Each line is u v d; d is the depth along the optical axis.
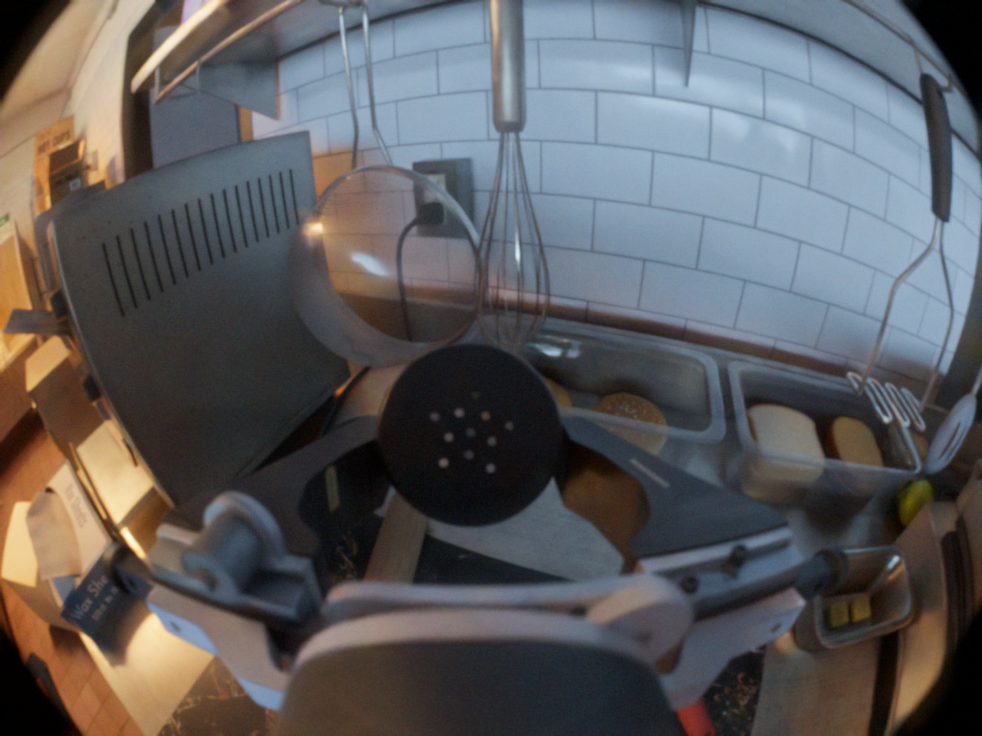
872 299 0.373
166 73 0.322
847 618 0.197
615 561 0.340
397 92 0.511
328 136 0.594
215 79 0.420
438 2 0.389
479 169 0.541
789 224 0.399
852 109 0.253
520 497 0.117
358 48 0.481
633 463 0.103
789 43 0.252
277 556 0.059
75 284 0.175
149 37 0.669
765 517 0.070
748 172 0.392
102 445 0.383
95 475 0.331
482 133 0.509
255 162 0.330
